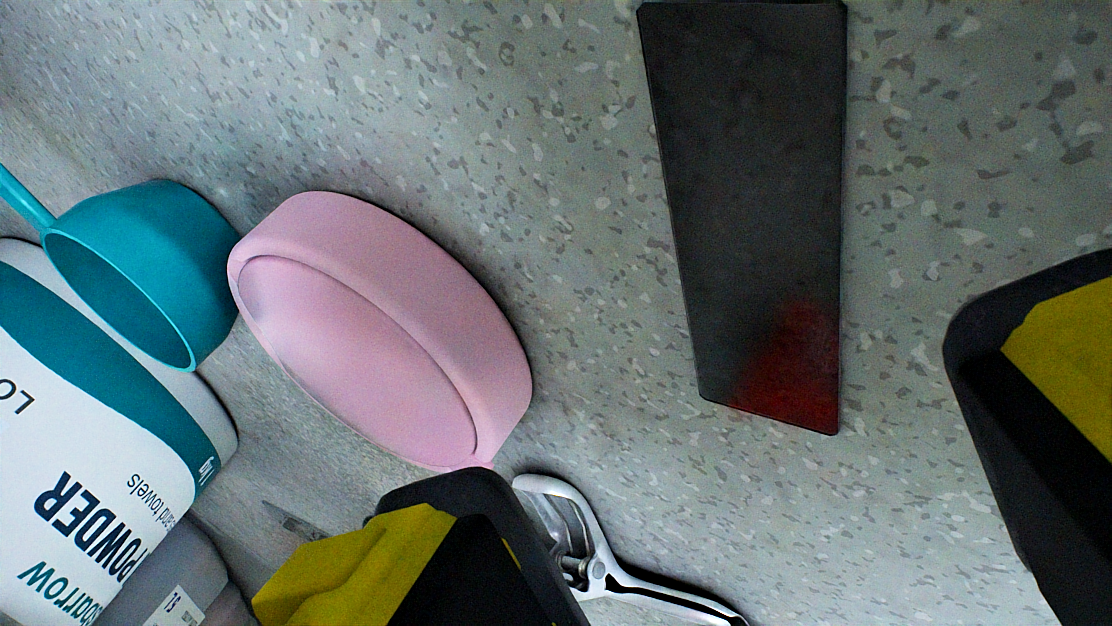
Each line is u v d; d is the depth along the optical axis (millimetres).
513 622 62
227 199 200
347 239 158
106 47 178
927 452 130
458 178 145
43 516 277
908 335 115
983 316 50
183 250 192
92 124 210
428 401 170
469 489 66
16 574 271
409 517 65
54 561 282
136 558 321
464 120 133
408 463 266
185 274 192
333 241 158
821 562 172
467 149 138
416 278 157
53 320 292
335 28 134
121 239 186
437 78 129
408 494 69
